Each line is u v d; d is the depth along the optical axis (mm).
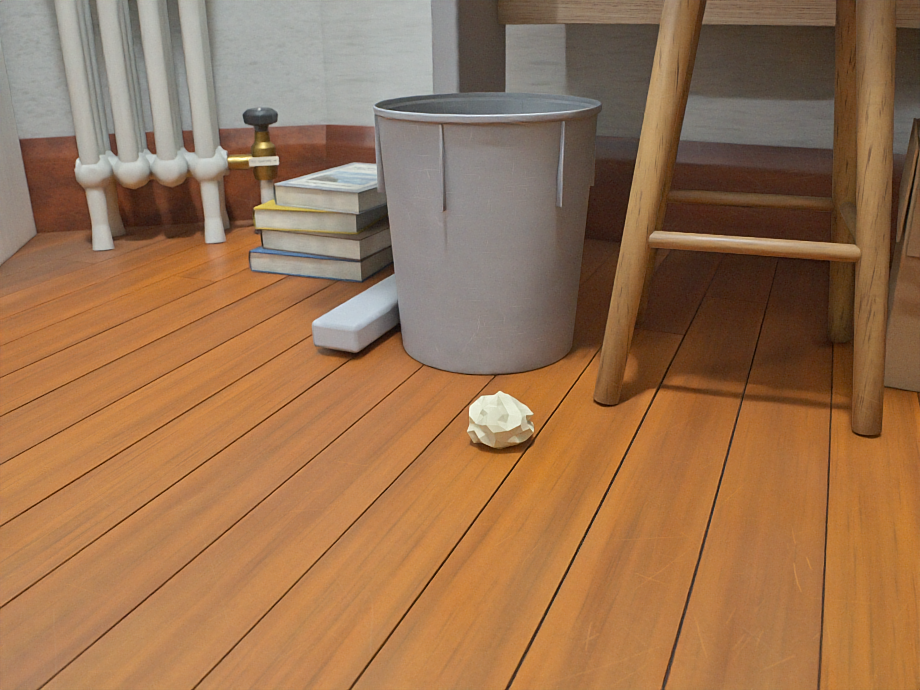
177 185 1510
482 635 508
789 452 715
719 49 1230
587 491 661
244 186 1534
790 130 1230
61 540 603
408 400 821
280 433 759
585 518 626
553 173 799
